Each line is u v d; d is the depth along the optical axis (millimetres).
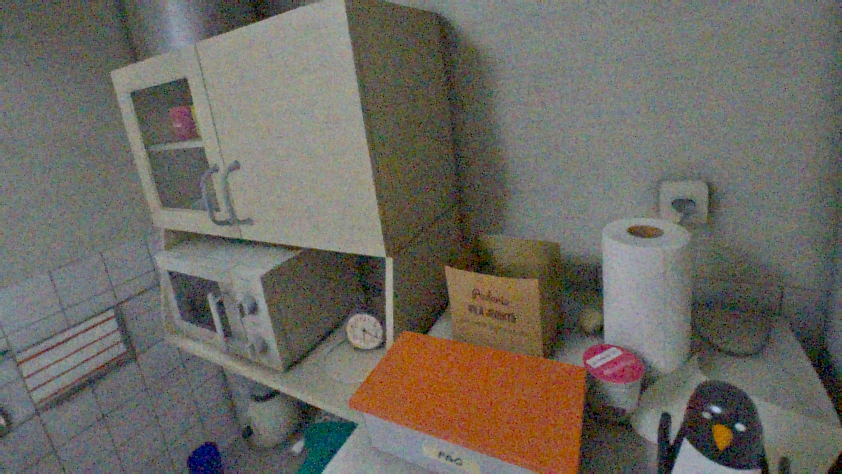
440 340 568
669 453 364
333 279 981
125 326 1446
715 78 627
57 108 1282
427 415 439
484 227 912
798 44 567
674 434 453
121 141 1445
